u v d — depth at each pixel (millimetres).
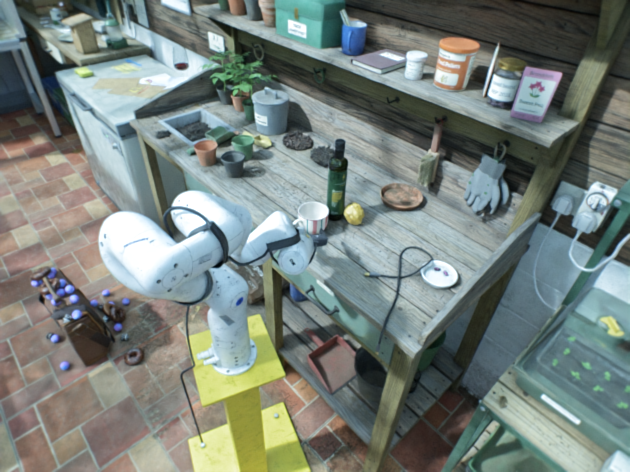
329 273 1223
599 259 1175
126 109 2181
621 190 839
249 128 1933
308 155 1755
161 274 631
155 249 638
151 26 2817
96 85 2418
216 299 911
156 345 2051
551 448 969
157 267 626
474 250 1321
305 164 1698
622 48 977
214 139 1752
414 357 1034
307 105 1875
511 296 1510
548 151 1050
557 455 958
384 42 1470
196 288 818
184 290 792
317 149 1719
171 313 2204
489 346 1694
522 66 1027
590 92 1011
